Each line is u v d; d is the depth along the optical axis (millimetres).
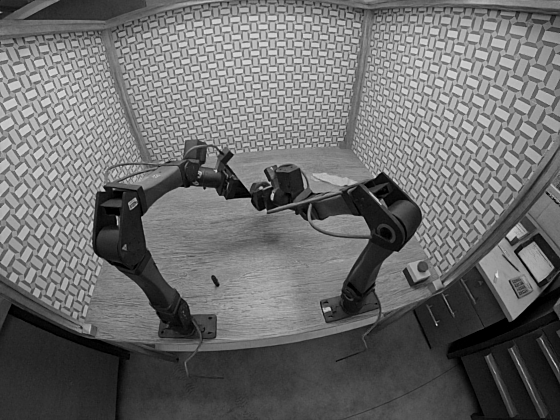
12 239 277
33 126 337
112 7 687
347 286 519
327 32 802
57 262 430
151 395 838
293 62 902
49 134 405
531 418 335
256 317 572
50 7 508
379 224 324
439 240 647
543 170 245
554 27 140
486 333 926
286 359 1081
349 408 856
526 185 290
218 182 597
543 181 247
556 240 634
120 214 266
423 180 705
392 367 1004
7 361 261
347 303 529
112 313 529
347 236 349
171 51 744
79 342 634
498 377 561
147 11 557
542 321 436
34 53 274
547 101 213
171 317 432
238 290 633
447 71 470
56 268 421
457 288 859
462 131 484
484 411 581
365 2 665
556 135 214
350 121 1165
